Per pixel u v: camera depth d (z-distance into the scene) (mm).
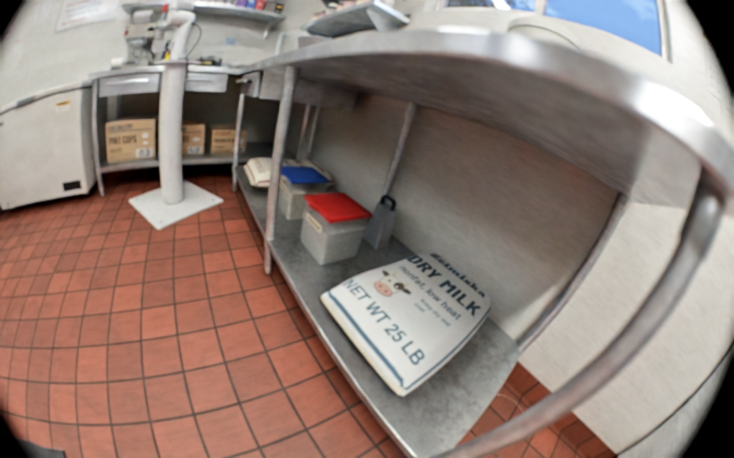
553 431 498
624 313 397
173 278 823
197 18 1246
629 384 306
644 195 228
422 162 1078
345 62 430
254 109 2087
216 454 358
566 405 144
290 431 493
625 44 243
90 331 437
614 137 148
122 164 1121
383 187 1312
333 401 612
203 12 1216
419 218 1133
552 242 641
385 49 282
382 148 1281
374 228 1079
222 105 1876
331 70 596
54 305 385
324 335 617
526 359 706
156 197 1270
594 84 101
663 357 208
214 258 1012
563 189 591
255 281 973
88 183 944
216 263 989
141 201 1177
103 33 733
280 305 902
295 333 807
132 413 327
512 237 769
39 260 446
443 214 1019
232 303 833
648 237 336
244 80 964
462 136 889
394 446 504
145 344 535
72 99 589
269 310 864
